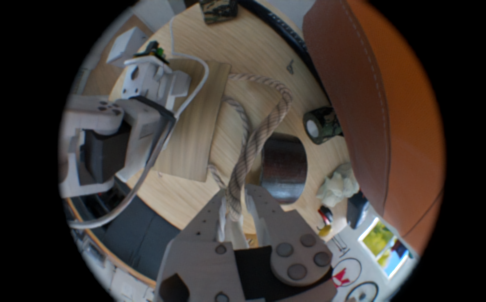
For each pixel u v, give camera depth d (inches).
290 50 5.87
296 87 6.87
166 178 7.32
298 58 6.14
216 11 3.03
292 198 4.97
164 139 3.19
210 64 5.16
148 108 2.47
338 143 8.91
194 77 5.25
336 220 13.28
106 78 17.96
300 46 4.97
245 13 4.27
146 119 2.22
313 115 6.13
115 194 31.68
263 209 2.78
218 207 2.95
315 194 10.24
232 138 7.33
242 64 5.89
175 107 5.59
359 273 36.73
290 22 4.87
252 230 10.32
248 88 6.49
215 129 6.96
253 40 5.34
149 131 2.64
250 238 9.99
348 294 27.12
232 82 6.21
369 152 2.17
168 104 4.95
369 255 41.33
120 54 11.02
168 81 4.34
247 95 6.62
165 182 7.40
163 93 4.49
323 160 9.13
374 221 57.15
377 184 2.37
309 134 7.55
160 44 4.04
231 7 3.00
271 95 6.84
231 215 3.88
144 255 23.34
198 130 6.30
